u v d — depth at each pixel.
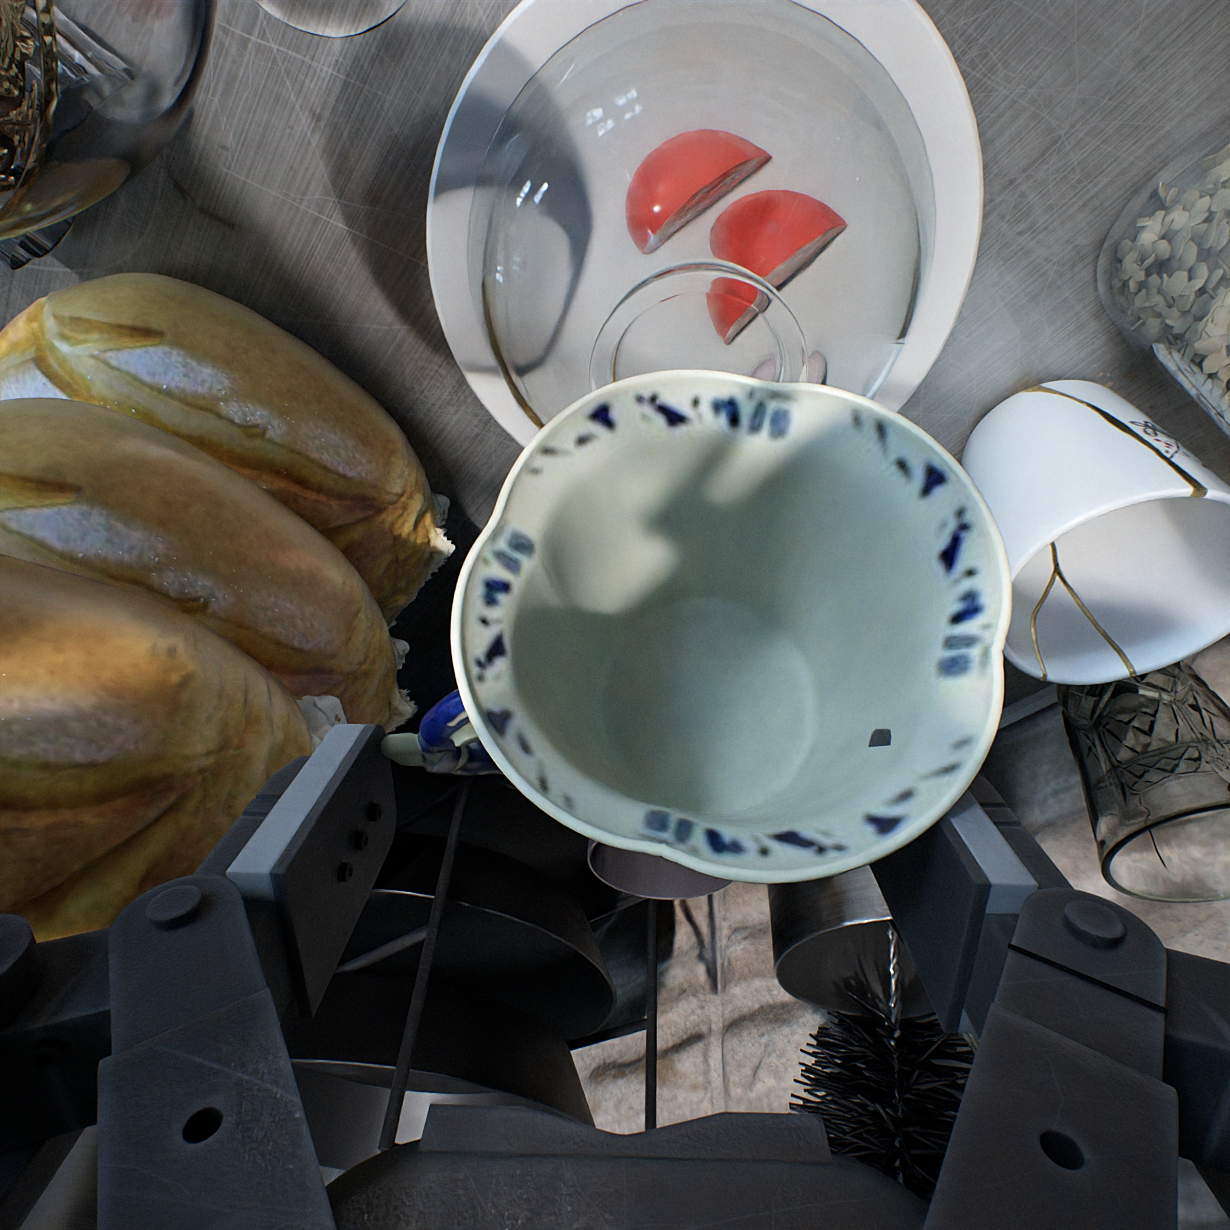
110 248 0.306
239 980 0.068
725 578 0.155
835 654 0.143
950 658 0.102
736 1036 0.511
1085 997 0.065
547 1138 0.056
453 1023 0.361
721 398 0.119
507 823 0.557
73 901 0.177
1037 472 0.272
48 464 0.222
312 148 0.275
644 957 0.634
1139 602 0.301
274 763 0.203
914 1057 0.293
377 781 0.115
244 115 0.269
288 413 0.294
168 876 0.184
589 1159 0.054
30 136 0.094
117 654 0.181
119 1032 0.063
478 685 0.102
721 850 0.093
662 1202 0.051
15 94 0.089
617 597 0.150
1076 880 0.390
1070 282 0.286
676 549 0.147
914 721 0.104
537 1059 0.376
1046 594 0.320
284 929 0.086
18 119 0.091
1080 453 0.264
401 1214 0.051
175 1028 0.058
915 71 0.234
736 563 0.150
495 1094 0.498
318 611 0.265
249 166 0.281
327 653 0.268
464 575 0.107
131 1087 0.053
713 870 0.089
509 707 0.104
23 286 0.321
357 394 0.321
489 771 0.135
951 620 0.105
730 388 0.118
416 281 0.306
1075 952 0.070
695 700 0.155
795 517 0.133
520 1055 0.368
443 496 0.378
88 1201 0.558
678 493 0.134
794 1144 0.056
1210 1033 0.068
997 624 0.099
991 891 0.080
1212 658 0.386
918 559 0.113
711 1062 0.522
